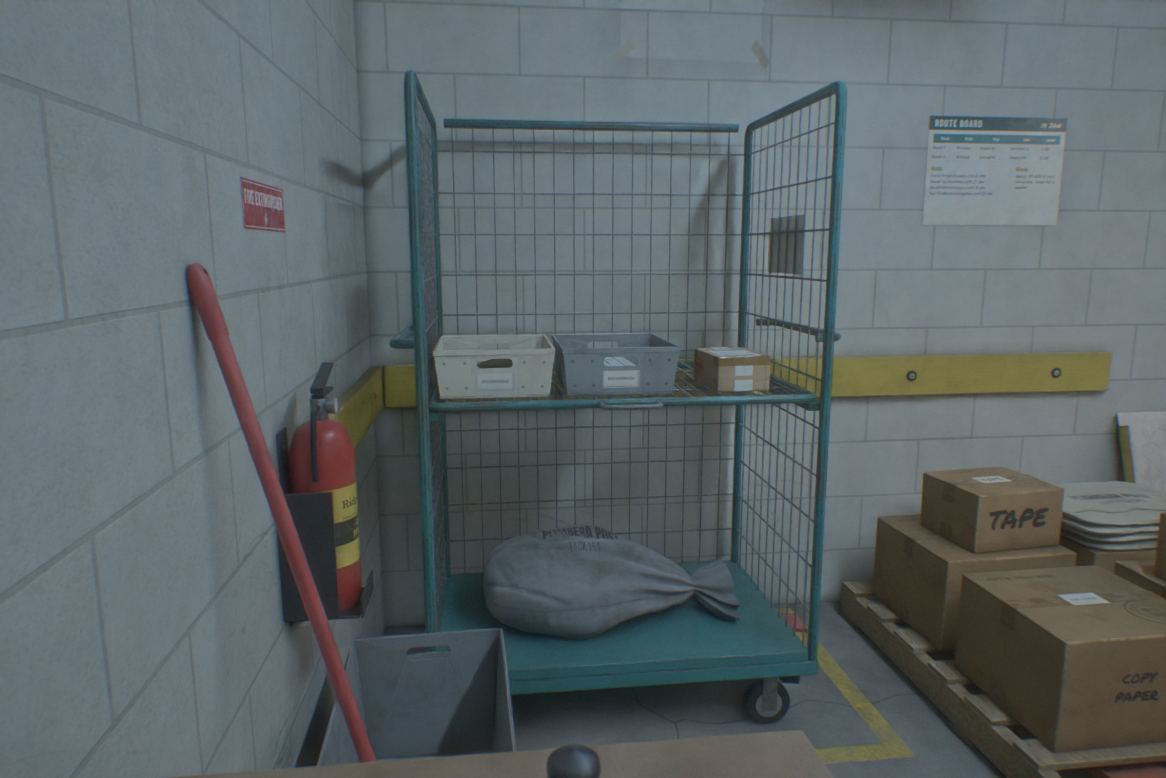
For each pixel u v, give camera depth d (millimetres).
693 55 2512
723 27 2508
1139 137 2738
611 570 2195
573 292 2597
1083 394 2884
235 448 1185
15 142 648
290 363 1520
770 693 2130
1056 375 2814
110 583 791
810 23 2538
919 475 2862
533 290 2580
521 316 2590
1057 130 2697
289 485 1477
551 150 2510
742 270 2556
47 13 700
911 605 2444
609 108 2509
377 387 2423
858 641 2613
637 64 2496
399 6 2384
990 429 2864
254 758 1243
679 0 2478
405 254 2512
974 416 2847
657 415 2704
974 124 2659
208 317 1015
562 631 2150
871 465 2832
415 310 1794
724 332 2682
